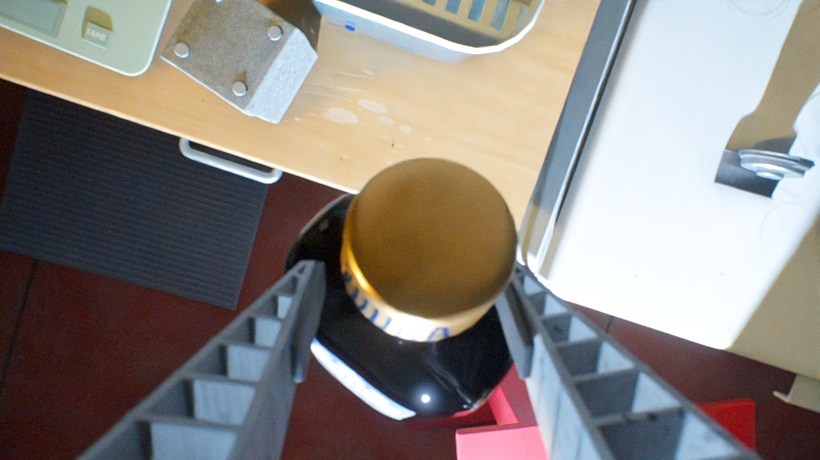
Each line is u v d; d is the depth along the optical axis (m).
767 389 1.511
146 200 1.332
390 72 0.483
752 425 0.634
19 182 1.304
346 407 1.434
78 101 0.469
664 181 0.543
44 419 1.384
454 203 0.100
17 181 1.304
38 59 0.462
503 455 0.617
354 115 0.486
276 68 0.379
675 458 0.076
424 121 0.491
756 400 1.512
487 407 1.447
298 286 0.109
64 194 1.315
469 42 0.389
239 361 0.088
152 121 0.475
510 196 0.504
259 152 0.484
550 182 0.649
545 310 0.109
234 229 1.355
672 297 0.559
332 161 0.489
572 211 0.552
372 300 0.094
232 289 1.373
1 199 1.313
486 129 0.495
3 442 1.383
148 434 0.070
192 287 1.362
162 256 1.351
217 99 0.476
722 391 1.502
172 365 1.389
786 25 0.533
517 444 0.617
